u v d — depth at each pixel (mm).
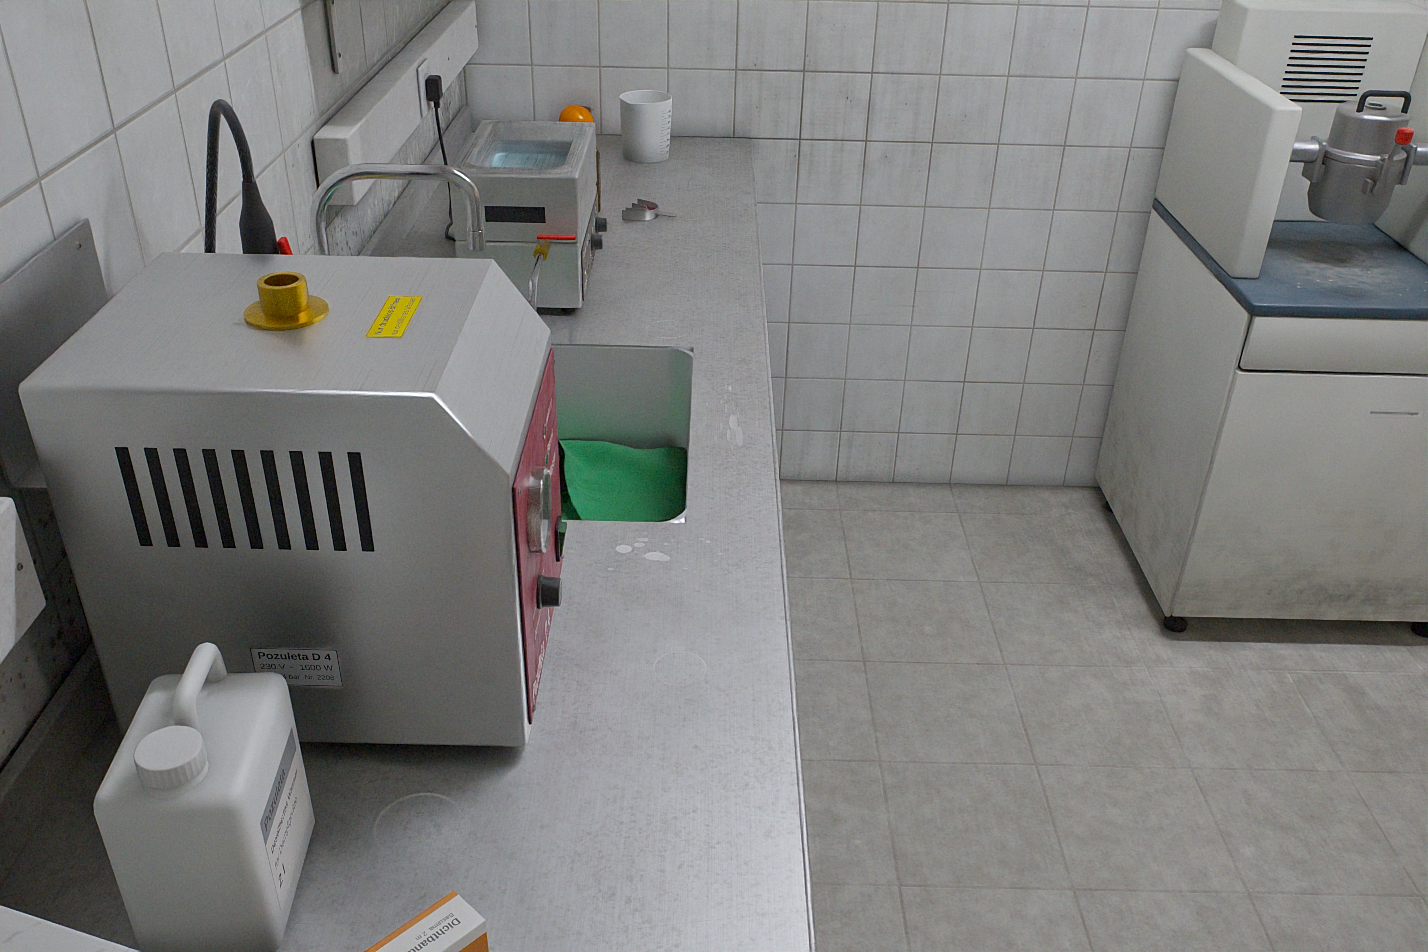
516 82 2732
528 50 2696
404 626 1012
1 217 972
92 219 1117
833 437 3189
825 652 2646
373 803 1040
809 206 2871
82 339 971
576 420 1896
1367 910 2081
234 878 855
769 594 1305
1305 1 2517
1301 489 2481
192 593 998
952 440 3189
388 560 978
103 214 1137
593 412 1888
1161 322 2740
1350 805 2289
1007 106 2745
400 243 2162
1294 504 2500
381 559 978
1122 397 2986
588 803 1045
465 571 983
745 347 1832
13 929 488
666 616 1269
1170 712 2501
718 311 1945
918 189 2846
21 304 989
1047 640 2695
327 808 1034
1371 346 2318
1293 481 2472
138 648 1028
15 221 992
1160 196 2760
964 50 2684
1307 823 2248
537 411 1071
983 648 2668
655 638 1238
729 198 2423
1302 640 2712
